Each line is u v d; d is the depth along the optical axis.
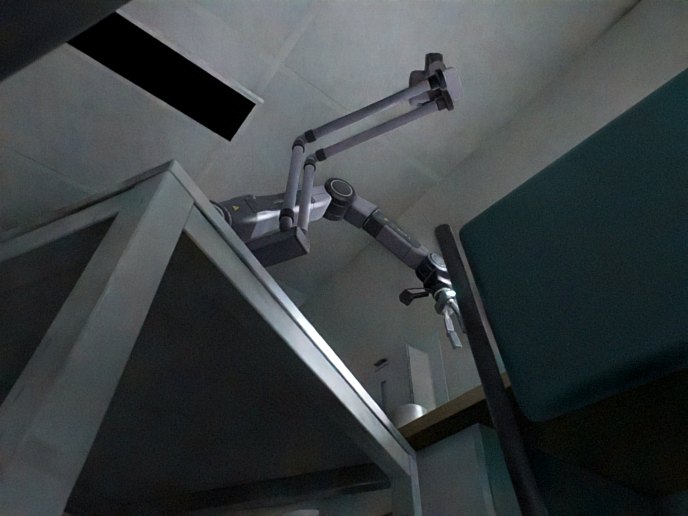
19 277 0.381
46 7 0.148
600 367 0.407
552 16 1.839
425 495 0.732
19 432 0.199
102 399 0.233
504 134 2.111
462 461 0.706
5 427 0.205
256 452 0.679
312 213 1.036
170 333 0.483
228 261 0.385
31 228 0.387
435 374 1.735
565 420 0.731
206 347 0.500
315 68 1.992
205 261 0.365
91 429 0.223
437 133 2.197
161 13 1.848
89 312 0.245
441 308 0.982
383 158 2.294
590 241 0.462
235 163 2.324
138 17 1.853
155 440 0.656
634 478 0.879
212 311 0.458
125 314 0.264
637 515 0.872
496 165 2.049
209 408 0.591
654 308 0.395
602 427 0.745
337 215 1.101
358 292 2.519
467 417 0.729
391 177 2.370
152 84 2.019
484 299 0.533
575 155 0.517
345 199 1.071
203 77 1.995
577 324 0.438
